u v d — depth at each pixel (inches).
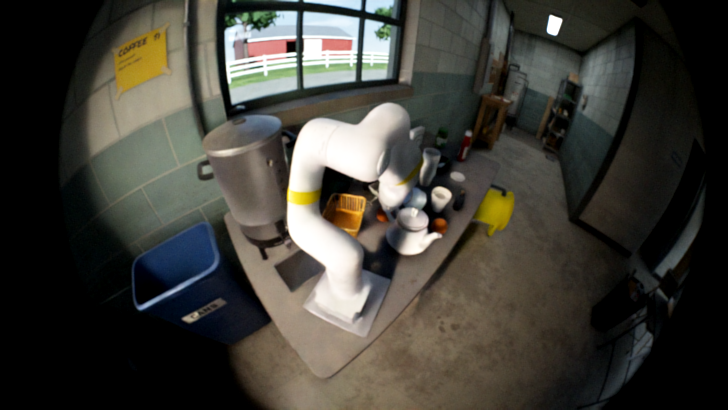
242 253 21.61
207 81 18.12
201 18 12.92
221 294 20.16
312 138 11.97
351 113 41.81
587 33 62.27
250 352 25.42
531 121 173.80
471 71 86.11
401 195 19.41
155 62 10.47
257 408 13.06
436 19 48.10
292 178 13.25
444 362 29.49
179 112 16.40
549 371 18.83
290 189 13.45
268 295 17.79
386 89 46.92
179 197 19.69
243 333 27.04
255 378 20.08
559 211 75.27
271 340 29.92
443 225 27.68
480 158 51.21
